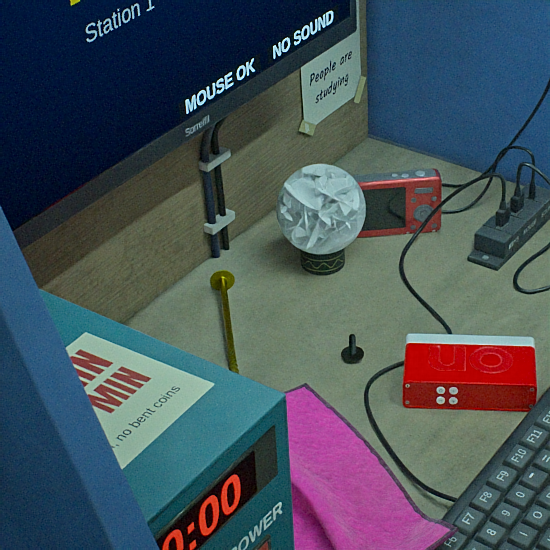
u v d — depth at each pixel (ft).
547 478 3.410
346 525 3.339
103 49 3.232
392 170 4.771
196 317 4.087
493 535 3.240
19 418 1.677
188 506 2.188
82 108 3.228
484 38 4.505
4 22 2.950
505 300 4.141
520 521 3.306
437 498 3.456
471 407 3.729
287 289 4.199
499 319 4.064
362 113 4.884
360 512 3.406
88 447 1.674
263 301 4.150
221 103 3.679
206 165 4.143
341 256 4.261
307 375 3.860
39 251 3.683
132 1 3.270
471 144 4.725
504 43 4.471
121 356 2.442
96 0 3.167
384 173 4.370
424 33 4.628
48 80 3.109
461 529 3.259
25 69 3.040
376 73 4.815
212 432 2.276
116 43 3.264
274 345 3.973
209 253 4.340
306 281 4.233
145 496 2.154
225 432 2.276
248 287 4.210
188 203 4.177
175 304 4.141
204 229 4.275
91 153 3.297
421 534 3.273
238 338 4.002
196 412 2.318
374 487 3.477
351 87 4.762
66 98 3.174
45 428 1.654
